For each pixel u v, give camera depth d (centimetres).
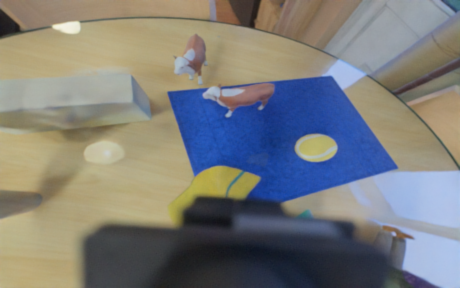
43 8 34.9
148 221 23.2
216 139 28.1
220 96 23.2
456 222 29.7
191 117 29.0
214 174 25.2
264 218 6.1
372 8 88.3
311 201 27.4
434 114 42.2
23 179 22.9
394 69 70.3
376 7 86.5
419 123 37.6
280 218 6.2
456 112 39.4
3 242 20.2
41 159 24.2
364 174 29.5
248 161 27.4
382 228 27.4
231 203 7.9
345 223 6.2
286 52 40.3
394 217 28.4
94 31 34.4
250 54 38.3
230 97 23.6
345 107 34.9
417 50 62.3
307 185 27.3
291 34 118.8
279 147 29.2
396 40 84.9
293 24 110.6
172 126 29.0
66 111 20.7
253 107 31.6
